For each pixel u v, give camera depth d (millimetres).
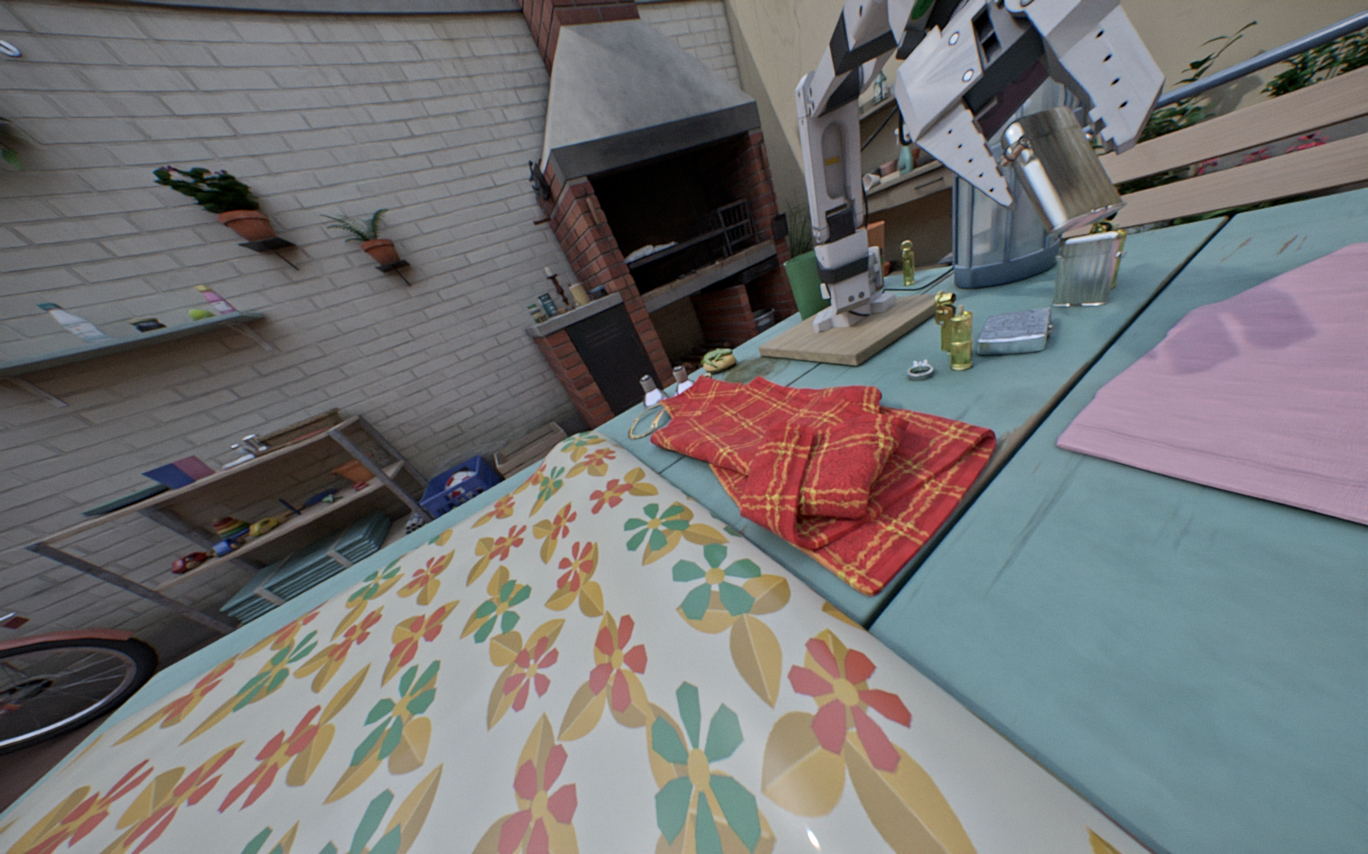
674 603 178
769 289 2823
